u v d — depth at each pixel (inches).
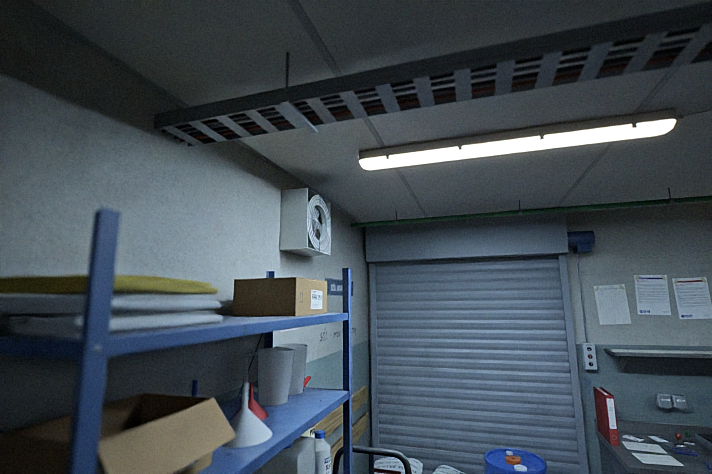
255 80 46.52
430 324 126.42
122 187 42.58
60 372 35.02
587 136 57.20
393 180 86.02
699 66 44.57
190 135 48.70
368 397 128.12
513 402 114.62
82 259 37.70
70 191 36.98
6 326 26.45
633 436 102.28
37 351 22.36
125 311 26.91
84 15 35.58
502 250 116.83
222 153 60.37
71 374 35.96
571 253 117.76
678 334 106.02
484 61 34.68
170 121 45.70
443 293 126.85
